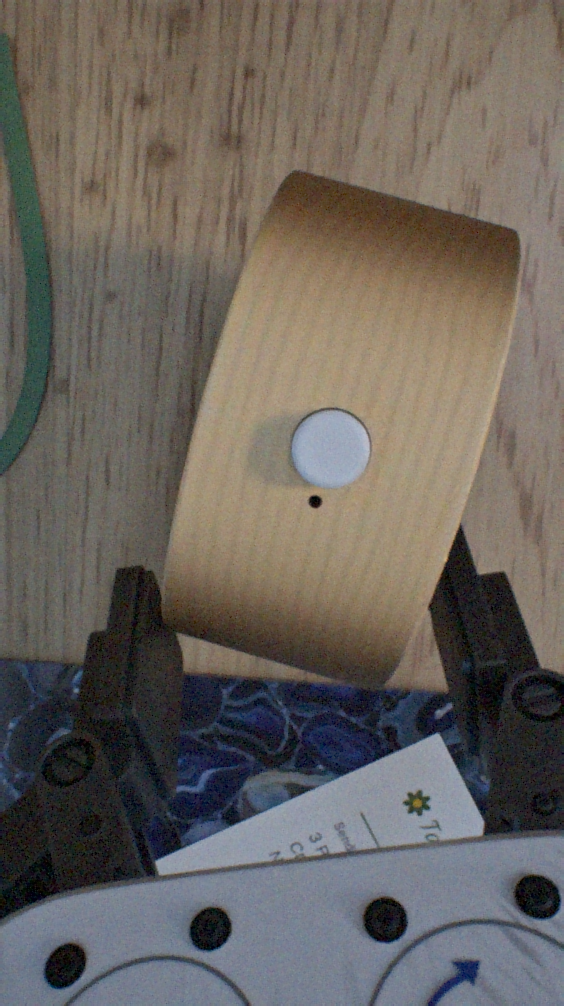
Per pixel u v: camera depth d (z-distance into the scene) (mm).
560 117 215
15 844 136
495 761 127
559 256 219
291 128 221
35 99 225
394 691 234
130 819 148
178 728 175
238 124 222
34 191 227
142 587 168
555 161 217
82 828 130
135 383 232
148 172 225
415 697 234
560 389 223
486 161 218
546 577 230
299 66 219
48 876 137
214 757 240
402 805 237
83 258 229
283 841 241
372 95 218
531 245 220
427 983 97
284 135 221
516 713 133
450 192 220
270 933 105
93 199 227
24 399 234
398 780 236
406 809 237
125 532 237
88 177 226
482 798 236
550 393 224
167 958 104
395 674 236
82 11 221
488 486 228
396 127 219
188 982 102
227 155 223
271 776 240
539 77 215
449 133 218
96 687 159
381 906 104
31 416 234
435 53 216
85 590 240
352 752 237
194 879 114
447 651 161
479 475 228
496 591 160
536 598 231
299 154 221
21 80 225
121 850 126
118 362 232
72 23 222
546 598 230
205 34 220
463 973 97
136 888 114
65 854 127
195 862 244
